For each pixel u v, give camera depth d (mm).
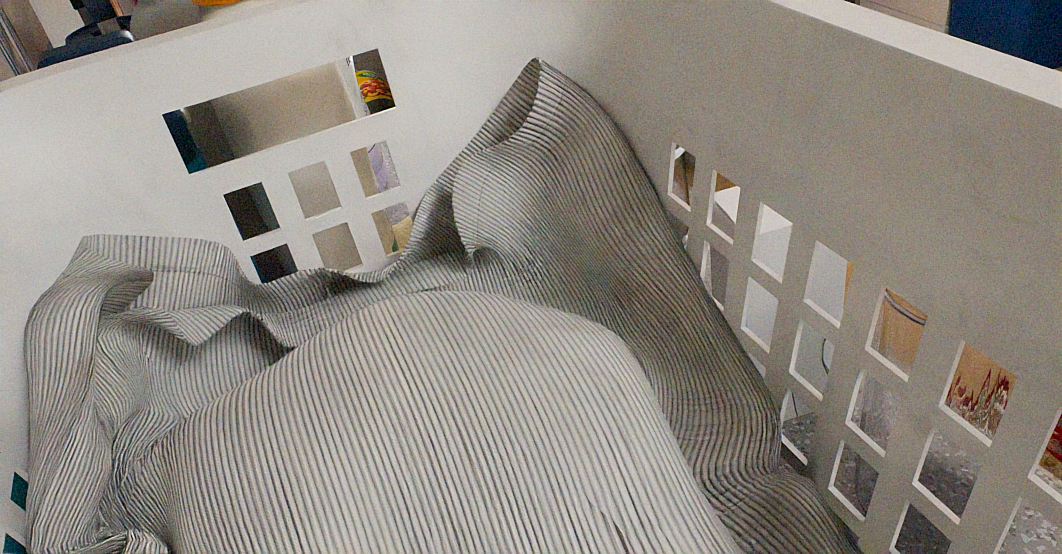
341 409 314
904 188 259
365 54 1206
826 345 433
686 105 364
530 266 465
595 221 419
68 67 372
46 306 346
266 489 295
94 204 390
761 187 327
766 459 318
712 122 348
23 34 1233
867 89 263
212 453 317
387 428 308
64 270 362
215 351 434
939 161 244
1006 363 238
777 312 337
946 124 238
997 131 223
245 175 414
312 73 493
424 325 348
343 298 433
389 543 289
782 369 343
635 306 423
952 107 235
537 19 421
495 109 445
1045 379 228
